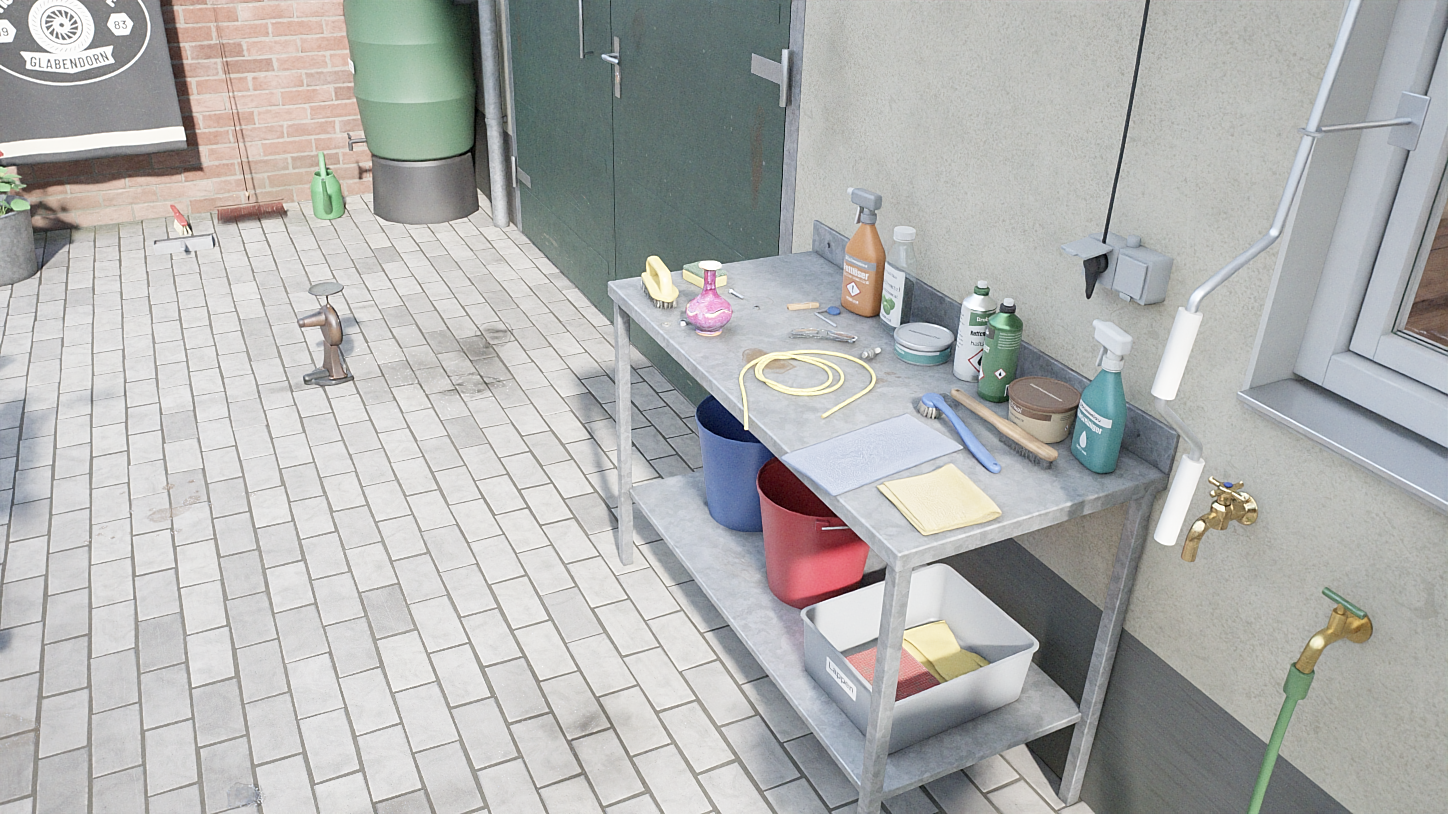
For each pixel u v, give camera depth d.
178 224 5.165
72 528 3.028
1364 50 1.494
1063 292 2.046
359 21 4.910
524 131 4.903
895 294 2.326
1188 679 1.945
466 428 3.588
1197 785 1.972
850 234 2.666
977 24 2.114
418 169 5.233
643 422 3.657
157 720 2.401
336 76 5.415
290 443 3.470
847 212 2.659
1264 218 1.630
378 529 3.073
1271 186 1.608
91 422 3.555
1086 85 1.895
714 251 3.361
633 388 3.870
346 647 2.633
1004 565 2.367
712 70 3.147
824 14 2.582
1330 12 1.472
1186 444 1.849
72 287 4.545
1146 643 2.023
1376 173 1.559
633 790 2.273
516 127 5.003
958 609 2.330
